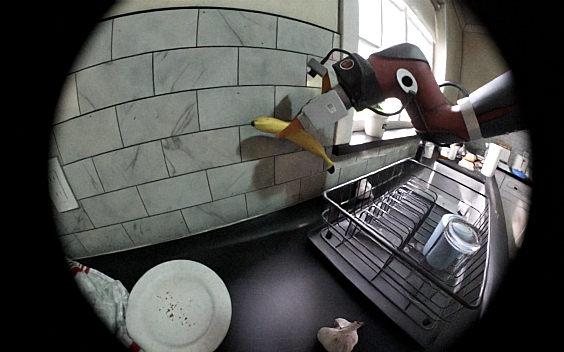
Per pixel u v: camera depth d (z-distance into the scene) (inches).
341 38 13.60
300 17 11.20
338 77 10.55
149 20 5.89
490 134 5.31
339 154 18.66
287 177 17.21
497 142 43.25
